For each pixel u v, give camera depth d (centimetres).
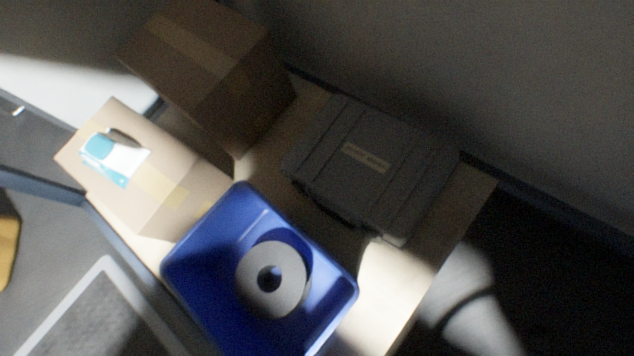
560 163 50.8
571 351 59.5
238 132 62.1
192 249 51.2
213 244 55.2
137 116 60.4
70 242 95.0
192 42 55.7
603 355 58.3
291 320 53.3
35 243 97.9
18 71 60.5
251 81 56.5
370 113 53.2
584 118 41.0
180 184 53.1
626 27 29.9
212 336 42.0
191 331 58.8
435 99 58.0
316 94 70.4
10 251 95.5
